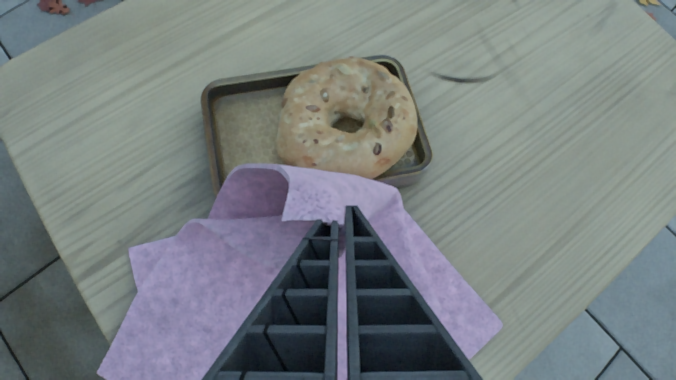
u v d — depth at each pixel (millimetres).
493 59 355
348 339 95
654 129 344
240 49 340
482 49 358
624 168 329
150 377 252
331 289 113
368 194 210
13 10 1144
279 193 268
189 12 349
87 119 310
